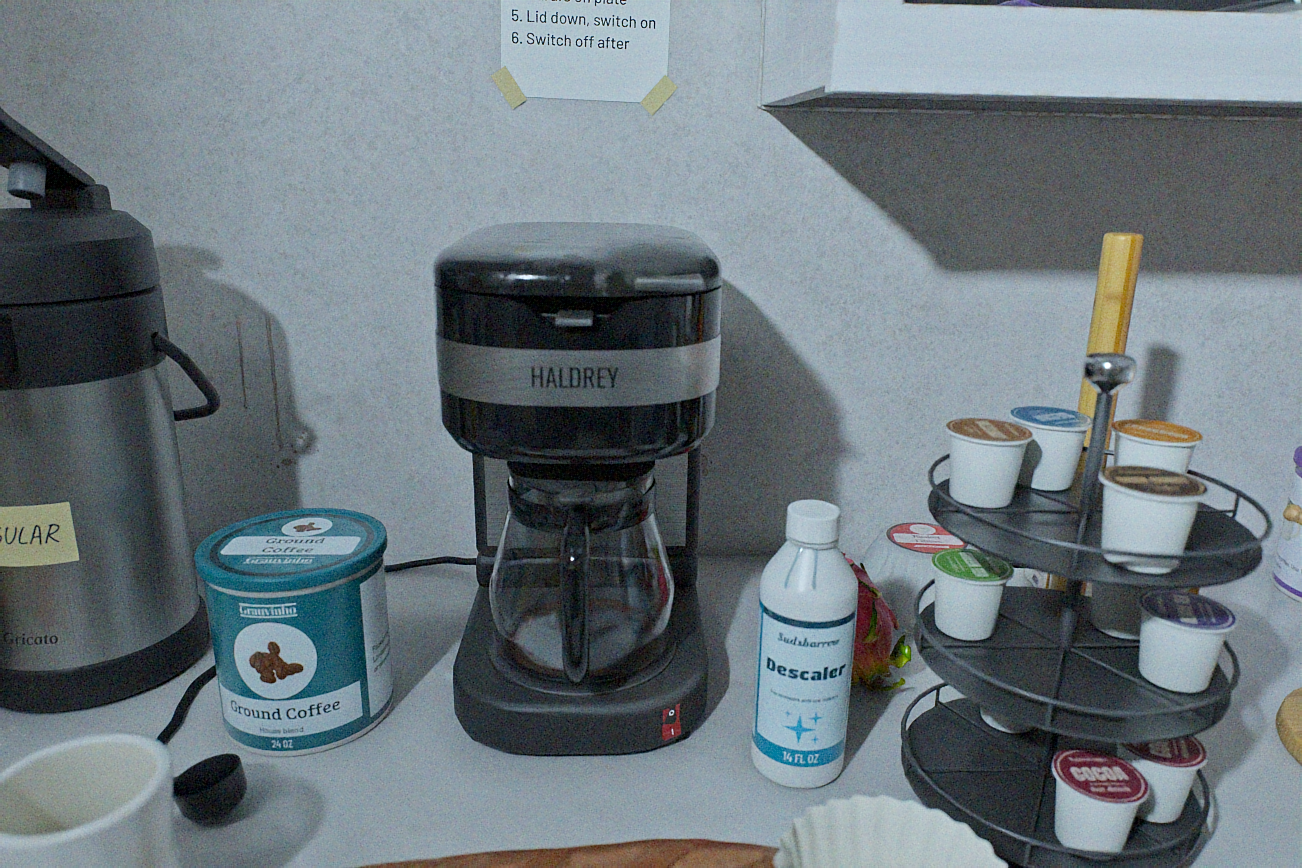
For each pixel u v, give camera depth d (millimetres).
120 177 854
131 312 665
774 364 932
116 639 700
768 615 604
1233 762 665
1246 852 579
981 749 631
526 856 522
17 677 683
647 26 835
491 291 556
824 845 492
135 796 488
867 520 985
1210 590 929
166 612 730
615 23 833
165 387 719
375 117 848
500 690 656
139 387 684
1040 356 941
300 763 644
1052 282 919
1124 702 528
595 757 656
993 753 627
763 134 867
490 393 576
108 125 840
